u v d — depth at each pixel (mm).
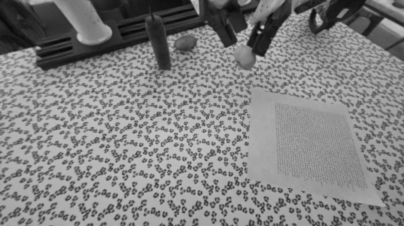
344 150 428
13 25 1327
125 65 550
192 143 419
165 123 445
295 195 367
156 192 357
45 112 446
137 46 603
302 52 628
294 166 400
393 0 1168
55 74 516
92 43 535
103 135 419
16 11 1533
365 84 555
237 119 462
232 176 382
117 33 581
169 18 657
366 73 584
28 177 361
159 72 541
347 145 435
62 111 450
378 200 360
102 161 386
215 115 465
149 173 377
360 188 380
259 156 409
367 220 348
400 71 597
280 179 383
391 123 478
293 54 619
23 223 319
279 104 495
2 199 338
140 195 353
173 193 358
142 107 468
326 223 342
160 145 413
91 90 491
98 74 524
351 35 702
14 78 501
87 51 526
